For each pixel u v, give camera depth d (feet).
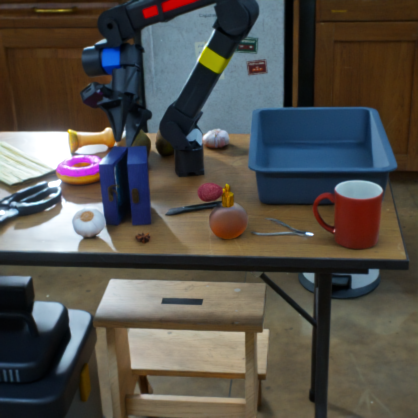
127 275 9.181
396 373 7.380
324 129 5.917
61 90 10.528
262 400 7.088
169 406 6.047
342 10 10.314
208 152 5.875
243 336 6.668
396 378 7.313
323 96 10.763
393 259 4.337
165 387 7.298
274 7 9.679
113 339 5.717
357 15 10.323
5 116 10.765
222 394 7.181
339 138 5.931
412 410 6.905
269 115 5.912
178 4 4.987
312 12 11.566
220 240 4.599
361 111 5.852
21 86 10.562
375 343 7.820
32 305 5.900
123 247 4.558
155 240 4.624
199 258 4.450
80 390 5.702
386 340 7.860
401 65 10.502
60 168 5.391
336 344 7.825
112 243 4.607
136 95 5.218
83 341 5.766
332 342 7.857
